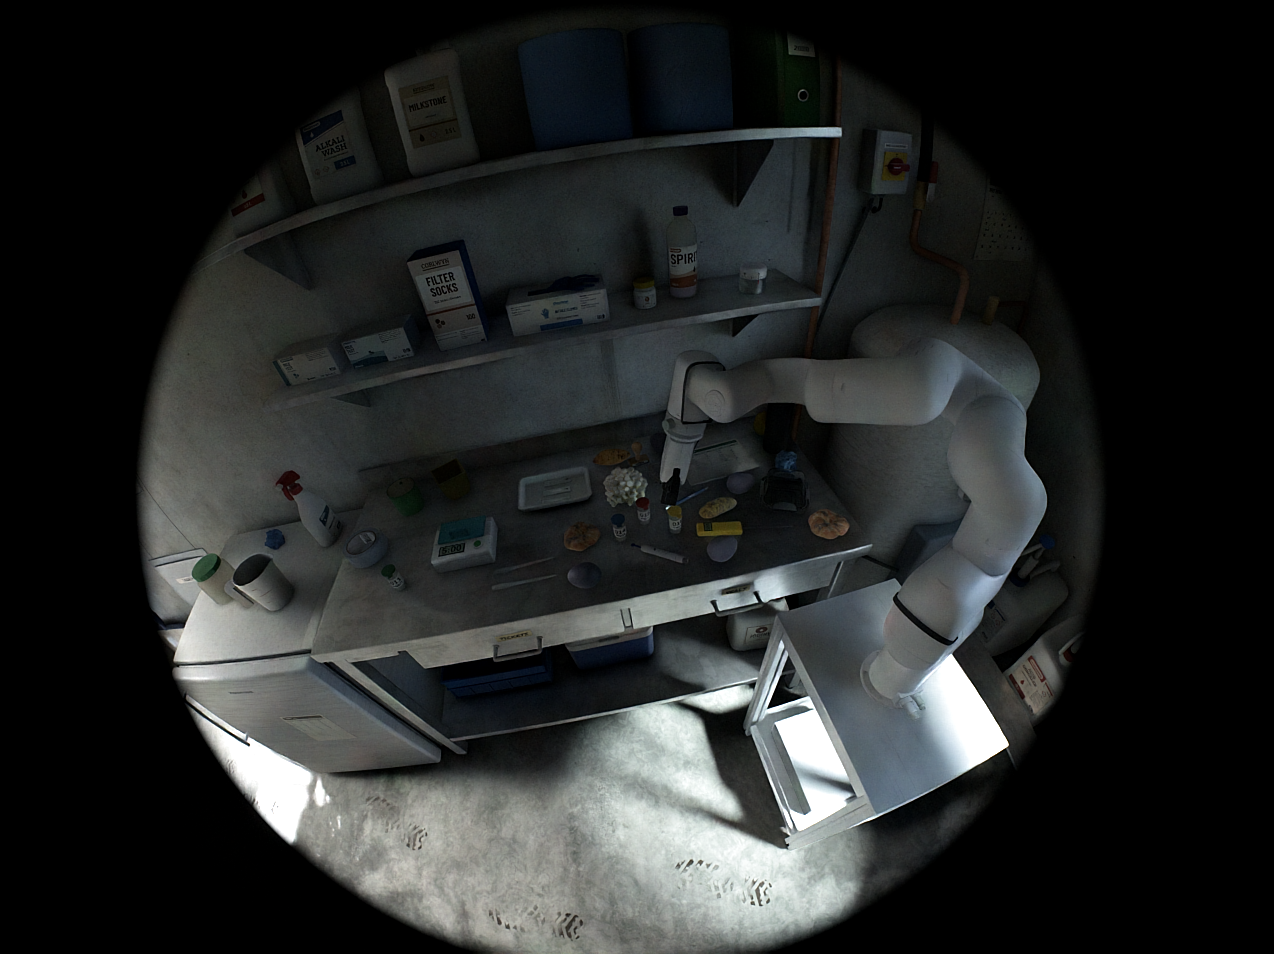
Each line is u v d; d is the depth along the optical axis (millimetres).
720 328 1182
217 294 875
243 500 1287
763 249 1051
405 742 1302
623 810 1349
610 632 1057
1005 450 405
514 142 818
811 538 998
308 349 882
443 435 1266
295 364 888
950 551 532
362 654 930
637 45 620
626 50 728
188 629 1043
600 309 916
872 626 889
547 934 1083
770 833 1241
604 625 1031
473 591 999
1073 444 1189
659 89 653
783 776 1244
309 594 1107
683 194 940
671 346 1196
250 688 961
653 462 1221
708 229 1001
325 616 986
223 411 1076
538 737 1560
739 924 1055
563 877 1212
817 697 806
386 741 1279
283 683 959
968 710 725
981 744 673
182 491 1212
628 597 940
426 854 1278
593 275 973
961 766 655
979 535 485
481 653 1031
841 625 902
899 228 1050
